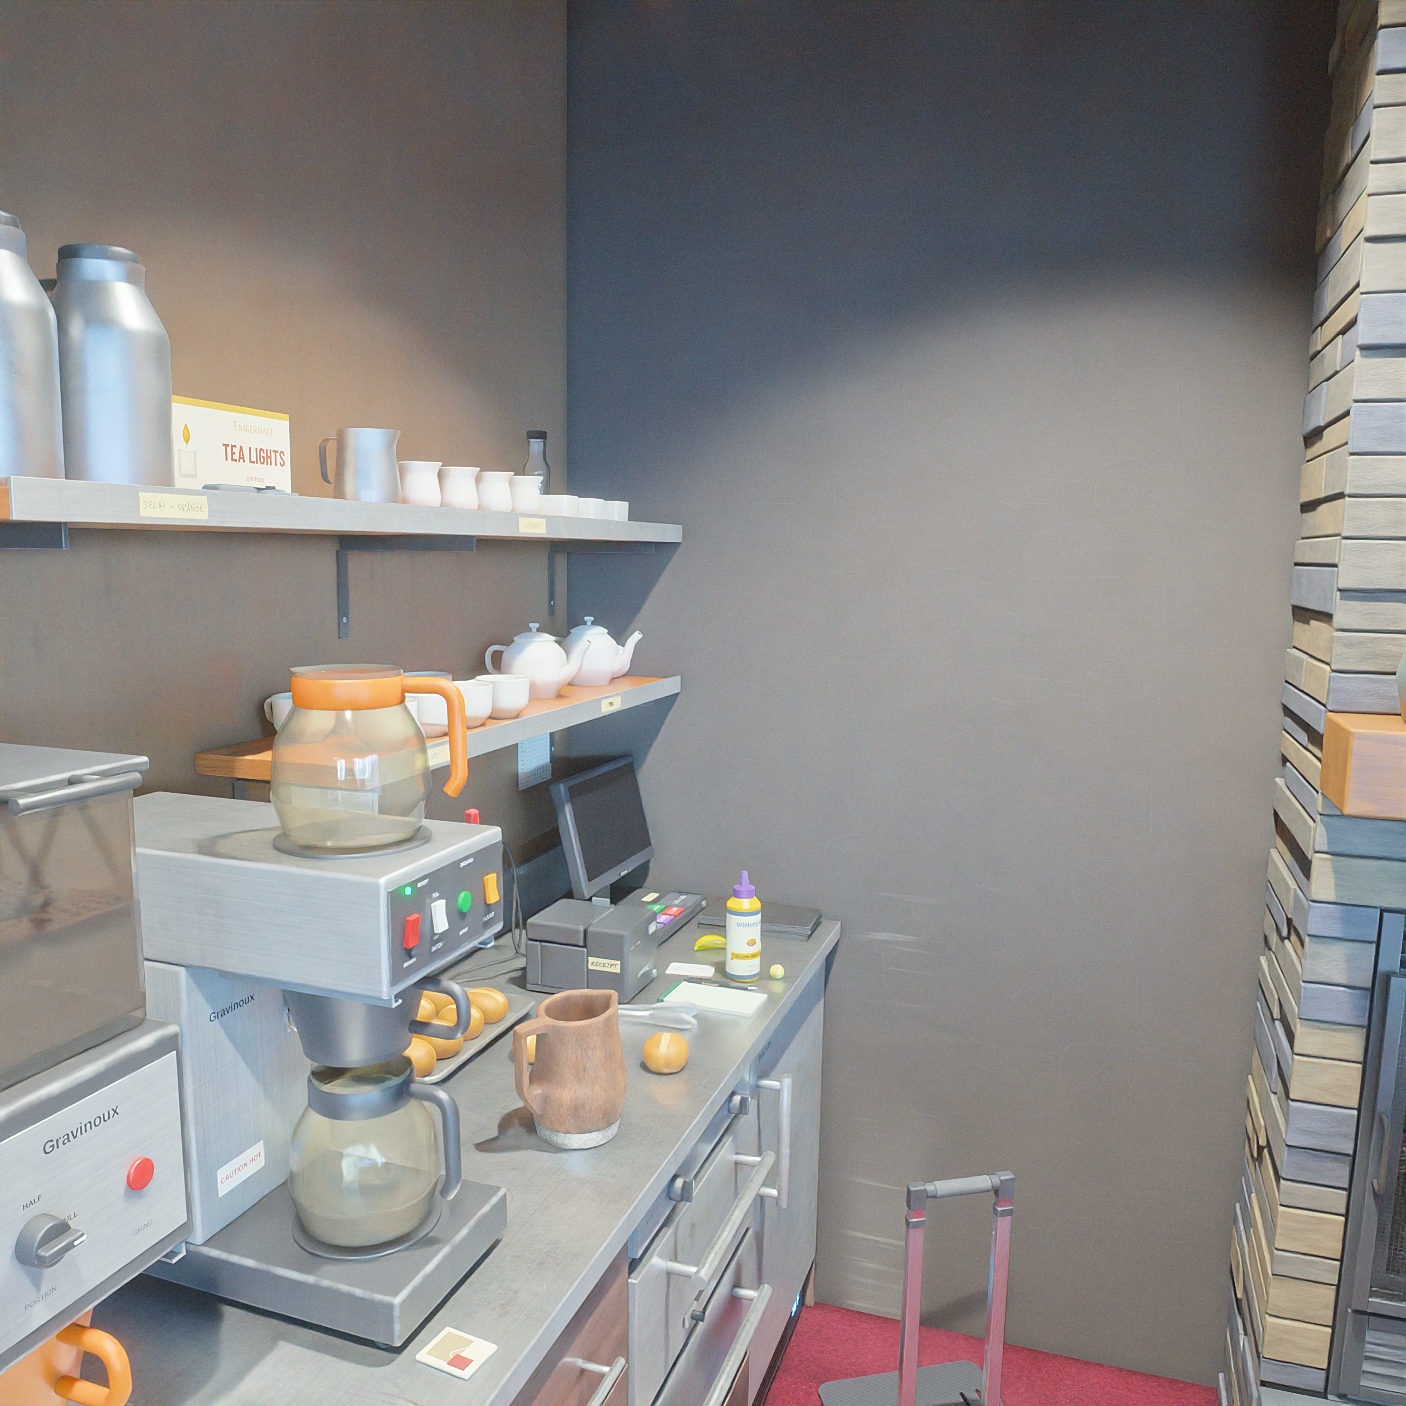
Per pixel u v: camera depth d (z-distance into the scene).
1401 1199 2.028
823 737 2.407
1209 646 2.137
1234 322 2.053
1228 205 2.032
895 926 2.408
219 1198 1.180
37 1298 0.779
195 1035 1.136
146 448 1.164
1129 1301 2.344
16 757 0.860
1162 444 2.120
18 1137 0.760
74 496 0.997
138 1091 0.859
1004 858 2.315
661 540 2.338
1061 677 2.233
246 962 1.086
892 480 2.292
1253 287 2.036
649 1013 1.888
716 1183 1.714
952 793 2.333
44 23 1.233
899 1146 2.467
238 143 1.525
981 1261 2.439
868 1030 2.457
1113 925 2.260
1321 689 1.740
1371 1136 1.727
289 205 1.628
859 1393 2.174
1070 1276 2.378
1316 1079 1.762
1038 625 2.235
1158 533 2.142
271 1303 1.133
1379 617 1.656
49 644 1.296
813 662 2.394
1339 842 1.711
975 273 2.190
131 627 1.408
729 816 2.500
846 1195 2.523
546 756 2.508
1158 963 2.240
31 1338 0.778
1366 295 1.602
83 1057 0.833
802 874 2.462
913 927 2.395
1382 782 1.519
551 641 2.123
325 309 1.719
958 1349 2.424
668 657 2.500
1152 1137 2.287
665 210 2.375
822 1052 2.491
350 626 1.826
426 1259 1.147
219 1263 1.149
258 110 1.556
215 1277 1.154
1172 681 2.167
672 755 2.526
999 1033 2.363
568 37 2.395
